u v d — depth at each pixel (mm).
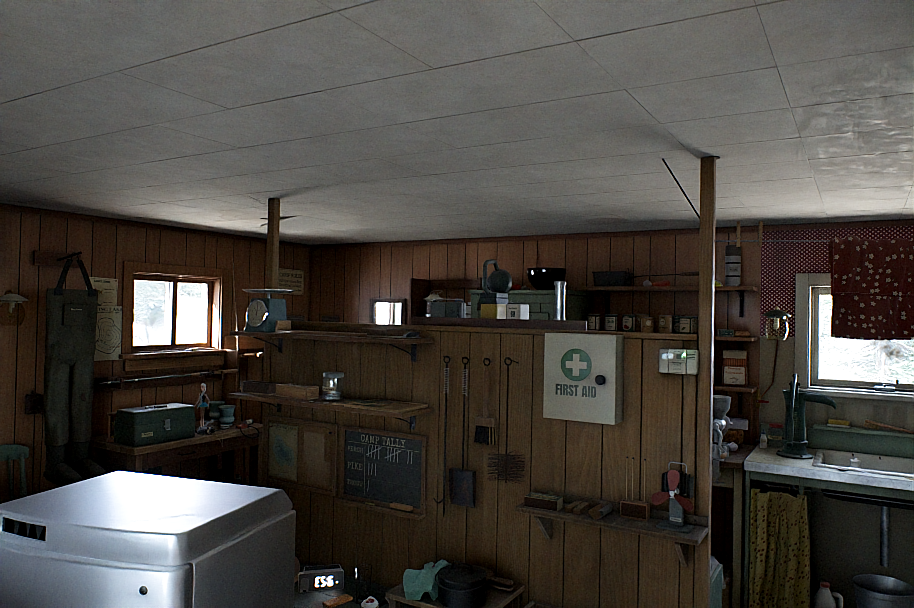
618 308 4317
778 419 3829
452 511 2708
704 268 2237
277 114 1858
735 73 1473
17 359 3702
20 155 2435
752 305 3913
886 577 3412
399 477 2832
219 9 1207
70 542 1964
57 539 1980
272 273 3253
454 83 1577
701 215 2246
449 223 4096
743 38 1287
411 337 2684
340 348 3026
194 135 2105
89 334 3851
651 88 1583
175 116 1895
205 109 1822
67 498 2223
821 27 1229
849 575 3632
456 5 1173
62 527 1974
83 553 1950
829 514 3688
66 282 3927
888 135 1940
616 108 1741
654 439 2308
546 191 2952
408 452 2811
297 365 3155
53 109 1848
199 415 4728
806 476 3217
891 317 2143
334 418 3034
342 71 1512
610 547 2376
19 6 1208
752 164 2345
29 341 3755
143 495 2278
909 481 3007
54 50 1416
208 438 4157
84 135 2128
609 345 2302
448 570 2384
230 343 4920
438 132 2012
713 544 3990
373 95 1677
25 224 3731
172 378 4512
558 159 2334
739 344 3935
